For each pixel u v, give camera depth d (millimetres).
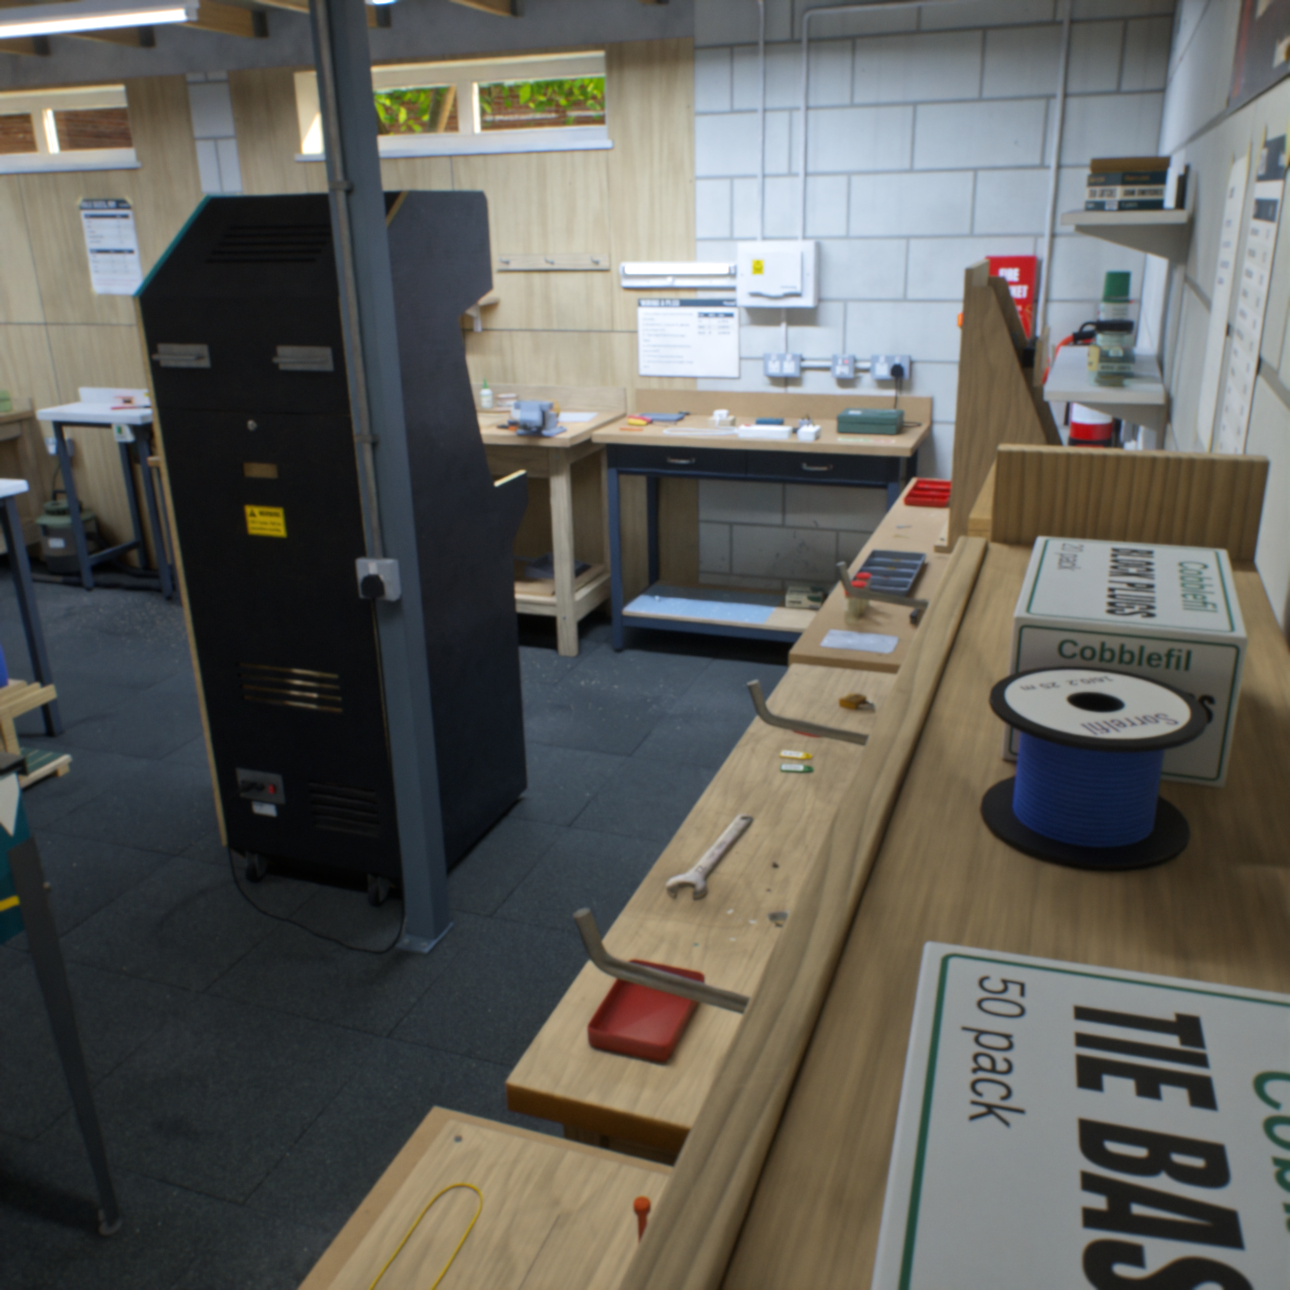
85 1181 2265
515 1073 1192
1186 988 237
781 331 4658
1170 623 438
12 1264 2088
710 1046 1223
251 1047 2618
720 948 1384
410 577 2686
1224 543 721
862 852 397
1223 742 438
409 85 5047
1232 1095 209
